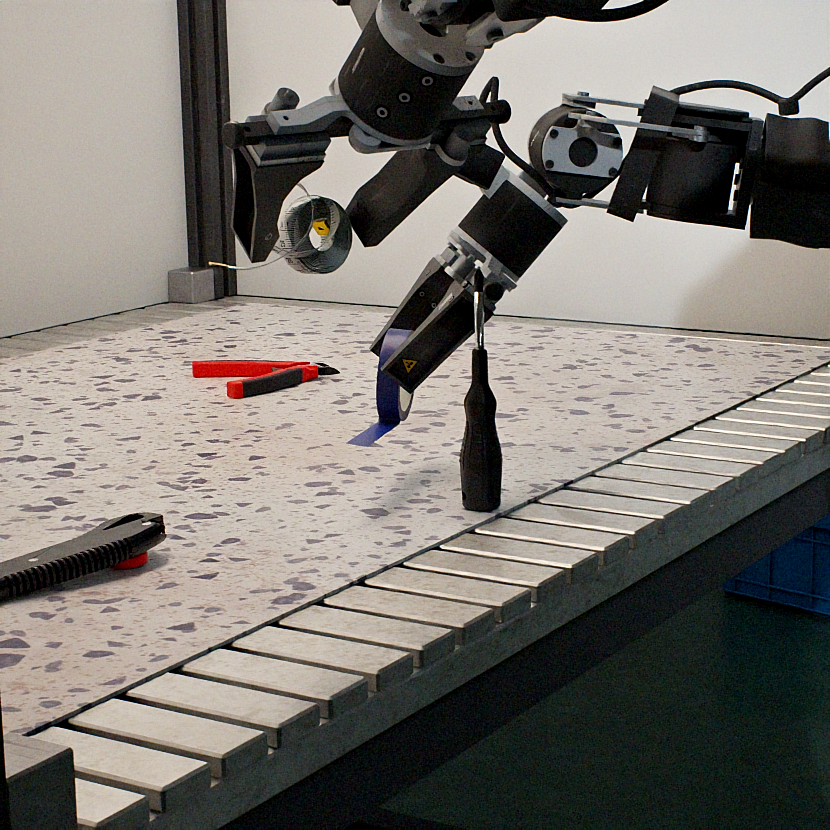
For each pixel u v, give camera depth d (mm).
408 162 1038
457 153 1006
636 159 1290
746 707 3166
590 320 1996
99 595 1089
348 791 969
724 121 1276
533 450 1420
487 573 1125
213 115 2164
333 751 935
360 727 954
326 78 2113
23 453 1443
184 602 1073
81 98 2037
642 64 1913
